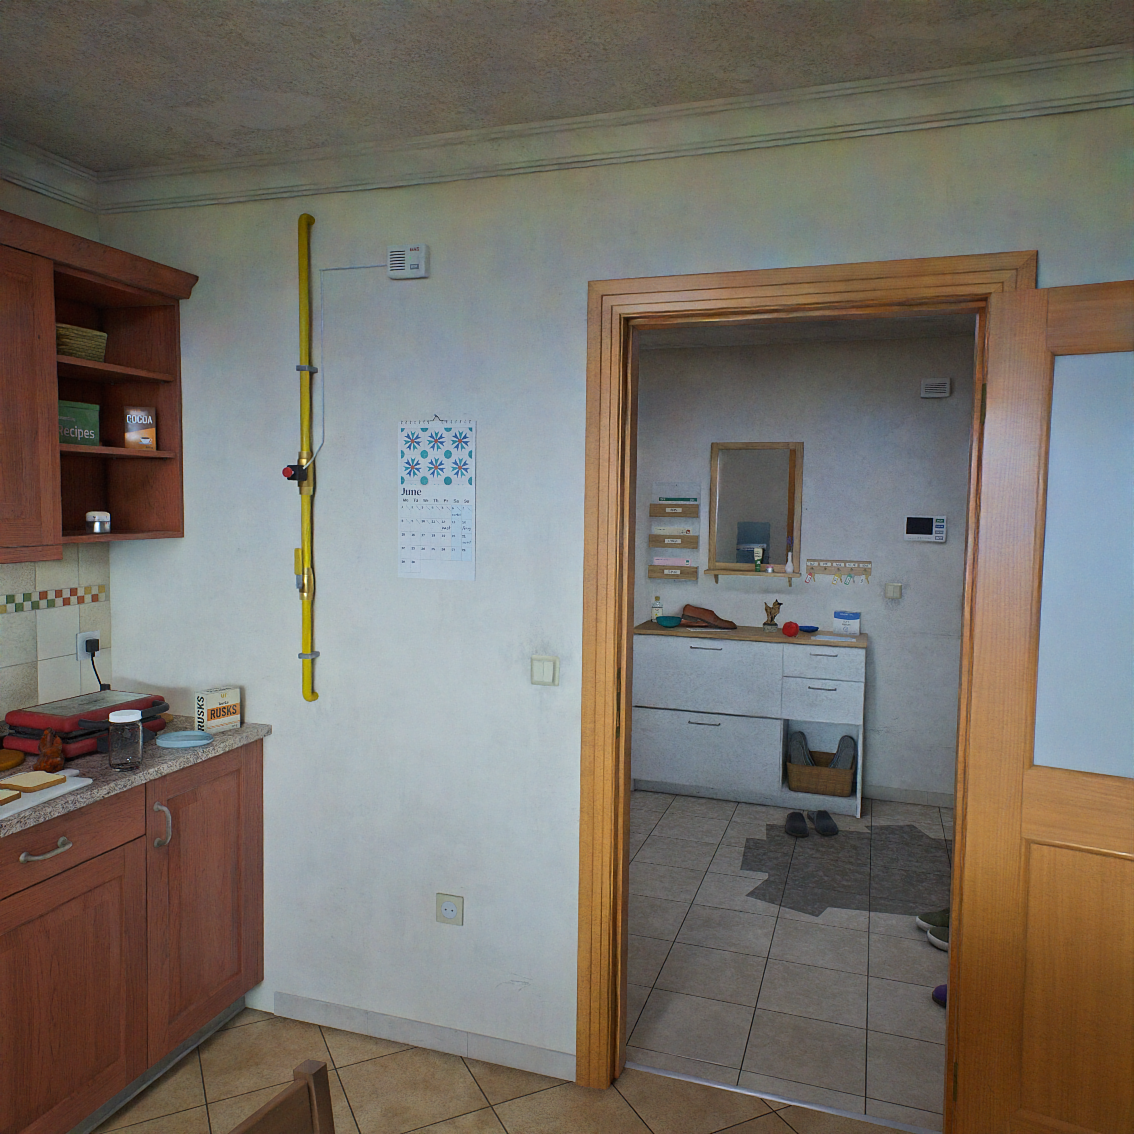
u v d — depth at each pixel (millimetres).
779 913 3593
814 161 2205
